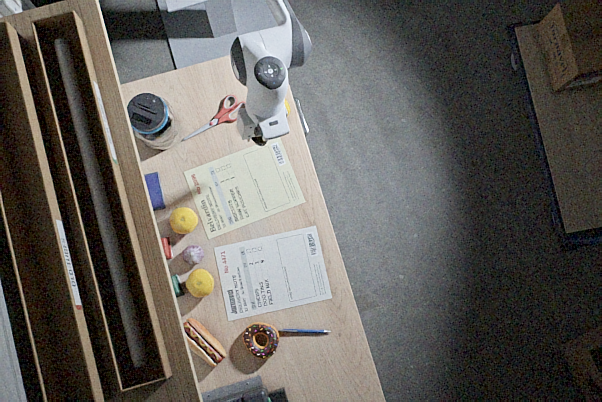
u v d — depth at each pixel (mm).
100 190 1105
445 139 2668
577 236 2416
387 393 2502
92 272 1064
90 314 1089
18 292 1081
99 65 1170
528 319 2552
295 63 1465
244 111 1554
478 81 2710
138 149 1894
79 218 1078
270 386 1788
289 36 1437
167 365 1065
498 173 2647
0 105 1152
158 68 2708
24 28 1180
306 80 2704
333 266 1843
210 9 2461
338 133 2668
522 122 2683
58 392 1053
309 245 1851
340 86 2701
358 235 2601
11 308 1037
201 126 1907
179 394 1078
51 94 1121
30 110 1084
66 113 1151
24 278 1049
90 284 1106
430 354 2527
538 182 2642
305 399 1783
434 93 2700
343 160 2650
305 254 1847
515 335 2542
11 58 1166
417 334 2539
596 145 2465
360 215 2614
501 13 2760
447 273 2579
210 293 1789
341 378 1793
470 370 2518
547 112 2485
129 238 1115
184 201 1870
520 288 2571
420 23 2750
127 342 1068
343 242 2595
